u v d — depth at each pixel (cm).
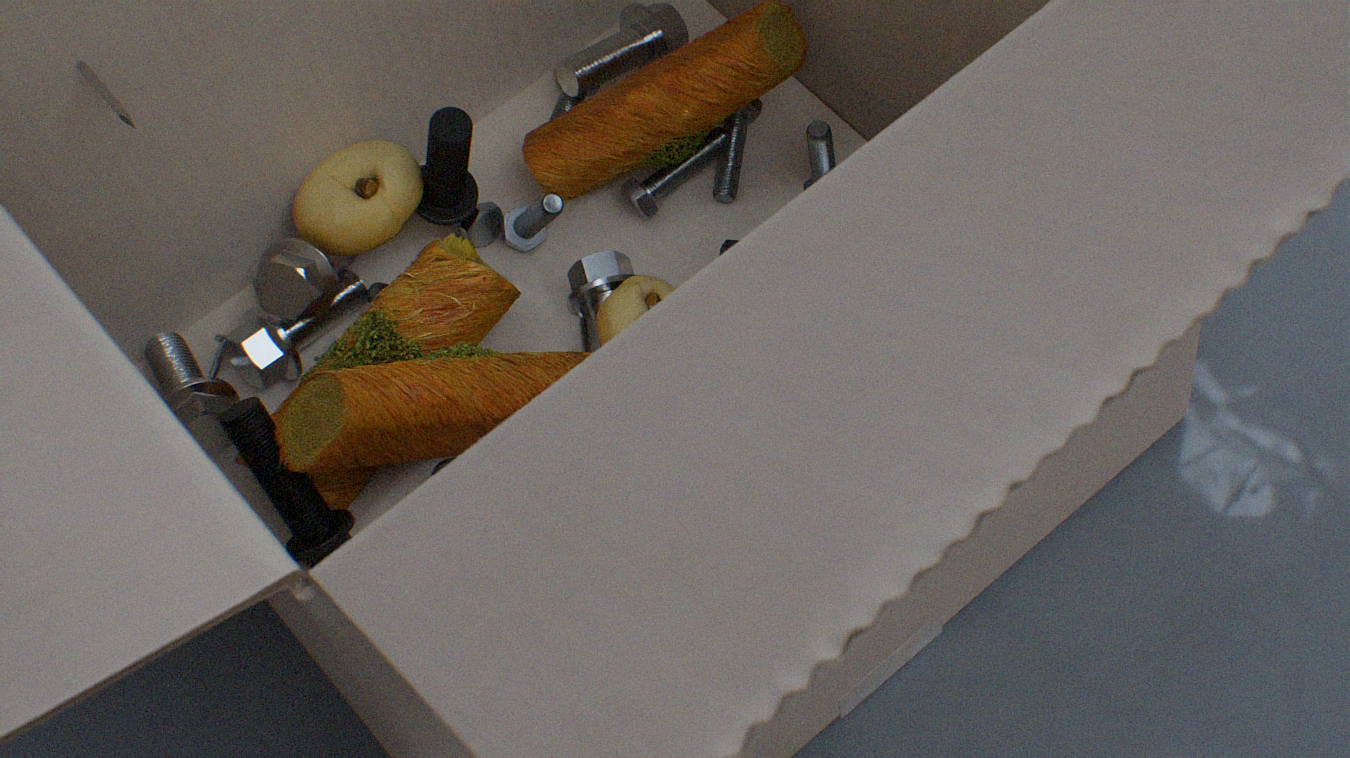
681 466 40.9
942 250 42.7
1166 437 78.4
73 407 46.6
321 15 77.6
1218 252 37.3
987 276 40.9
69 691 42.0
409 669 39.9
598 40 89.6
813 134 80.3
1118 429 73.9
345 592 43.5
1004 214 42.6
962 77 49.9
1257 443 78.0
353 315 83.5
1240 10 44.8
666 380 44.2
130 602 43.5
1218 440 78.2
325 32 78.3
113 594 43.5
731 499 39.0
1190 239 38.1
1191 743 72.3
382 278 84.2
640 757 34.2
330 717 75.7
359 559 44.3
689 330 45.7
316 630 48.8
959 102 48.7
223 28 74.8
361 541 44.9
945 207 44.3
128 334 81.7
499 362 75.1
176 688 76.8
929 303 41.2
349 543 45.1
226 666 77.1
